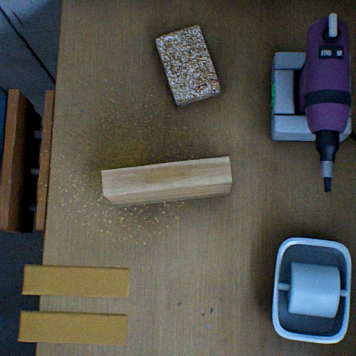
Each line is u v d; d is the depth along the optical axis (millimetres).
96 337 770
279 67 771
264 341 760
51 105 824
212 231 786
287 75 768
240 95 815
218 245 782
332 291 699
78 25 842
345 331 717
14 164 819
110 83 826
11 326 1666
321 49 648
